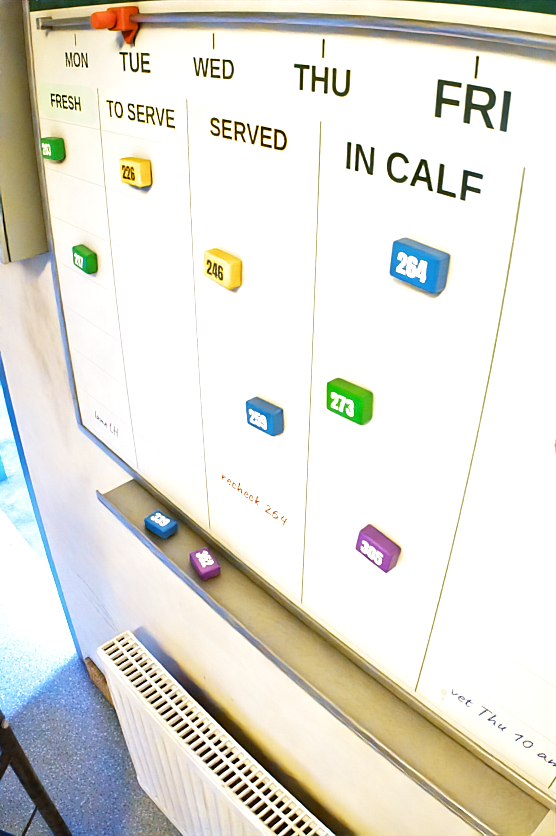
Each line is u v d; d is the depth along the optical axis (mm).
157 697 1027
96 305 811
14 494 2405
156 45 540
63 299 883
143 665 1078
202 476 768
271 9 433
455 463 474
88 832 1385
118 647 1100
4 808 1412
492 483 455
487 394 430
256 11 444
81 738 1601
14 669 1766
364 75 402
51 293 943
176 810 1207
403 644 603
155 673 1066
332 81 422
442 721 598
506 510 454
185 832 1251
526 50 319
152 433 825
